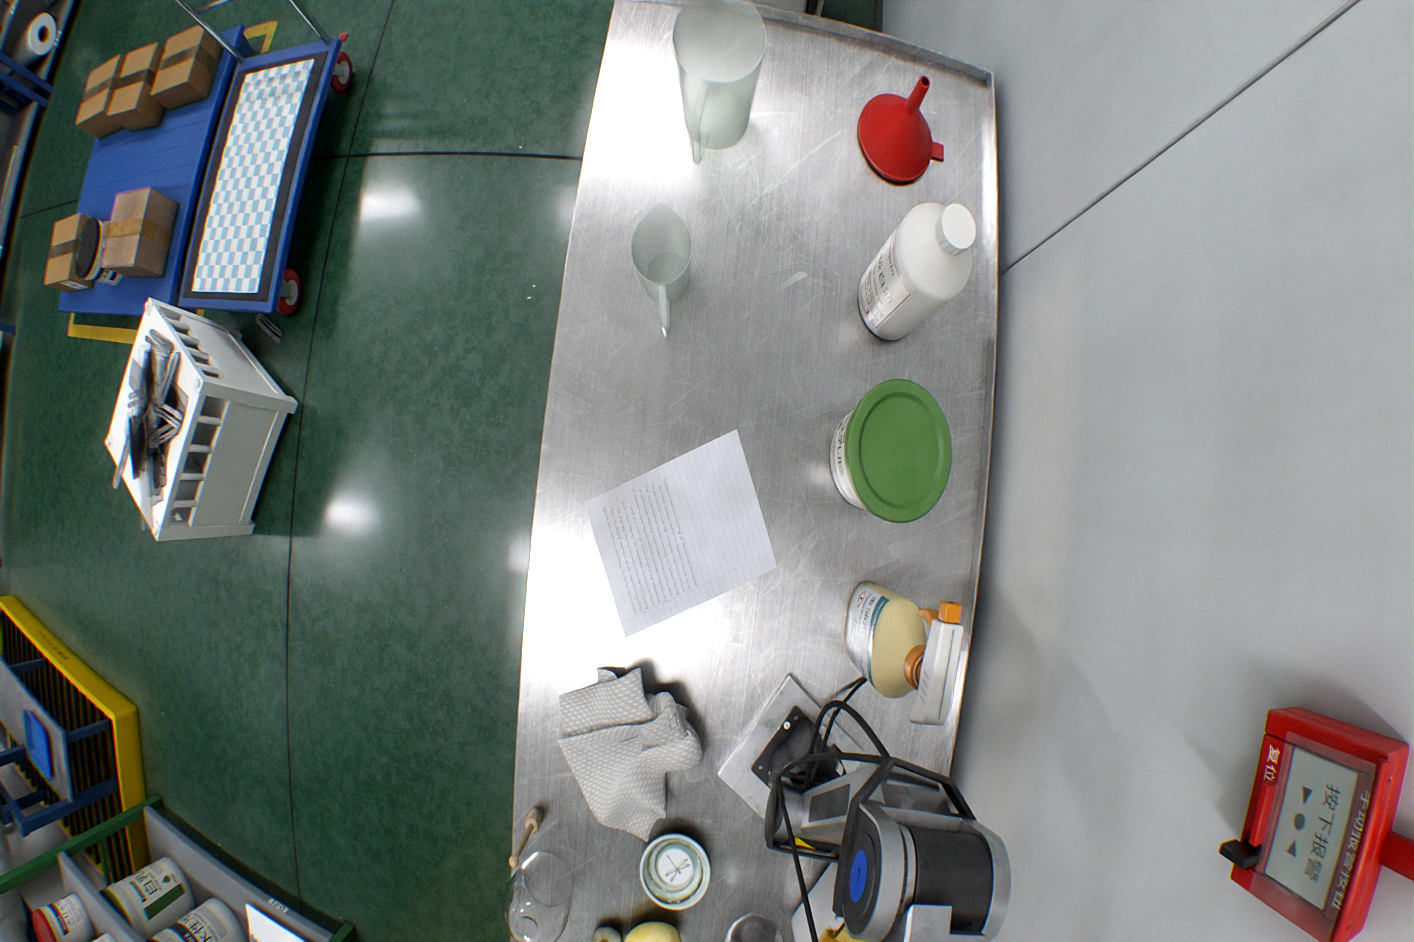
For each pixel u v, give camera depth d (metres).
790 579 0.697
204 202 1.348
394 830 1.484
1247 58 0.250
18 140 1.443
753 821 0.688
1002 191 0.716
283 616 1.501
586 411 0.702
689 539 0.698
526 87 1.552
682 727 0.648
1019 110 0.657
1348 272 0.183
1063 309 0.554
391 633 1.503
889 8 1.383
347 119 1.550
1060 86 0.546
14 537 1.492
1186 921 0.255
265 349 1.526
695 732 0.665
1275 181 0.242
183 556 1.503
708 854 0.686
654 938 0.639
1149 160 0.395
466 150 1.546
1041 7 0.575
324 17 1.564
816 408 0.704
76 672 1.381
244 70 1.362
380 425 1.521
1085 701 0.446
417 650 1.502
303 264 1.535
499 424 1.522
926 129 0.679
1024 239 0.650
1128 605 0.405
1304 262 0.221
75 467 1.508
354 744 1.492
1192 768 0.293
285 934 1.305
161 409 1.073
